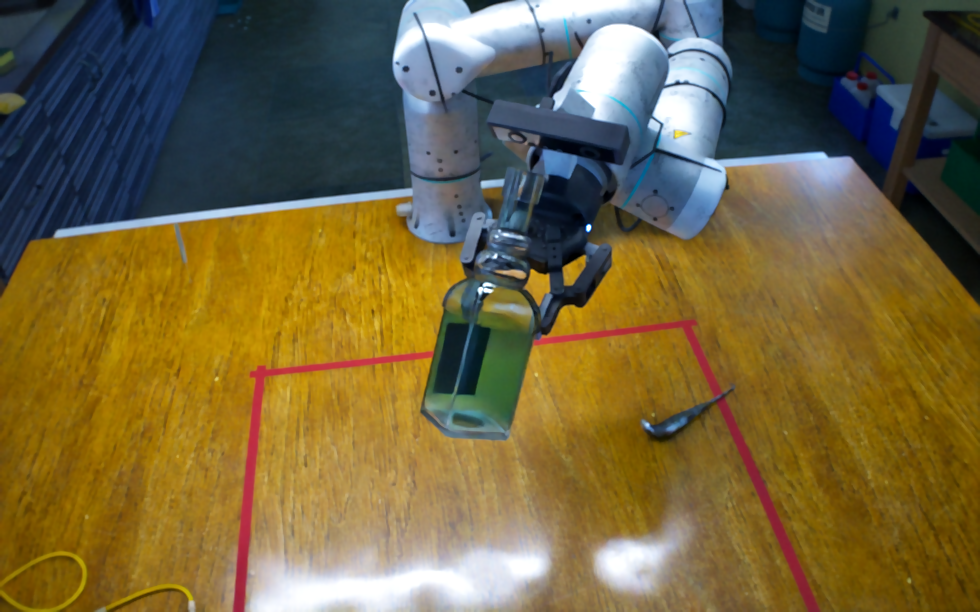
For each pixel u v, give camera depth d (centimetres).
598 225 146.0
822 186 155.2
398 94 367.3
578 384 115.8
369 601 89.6
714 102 98.1
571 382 116.1
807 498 98.9
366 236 145.0
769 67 385.8
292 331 125.7
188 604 88.9
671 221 89.1
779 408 111.0
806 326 123.9
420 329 125.6
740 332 123.3
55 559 92.9
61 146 221.2
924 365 116.3
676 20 111.9
